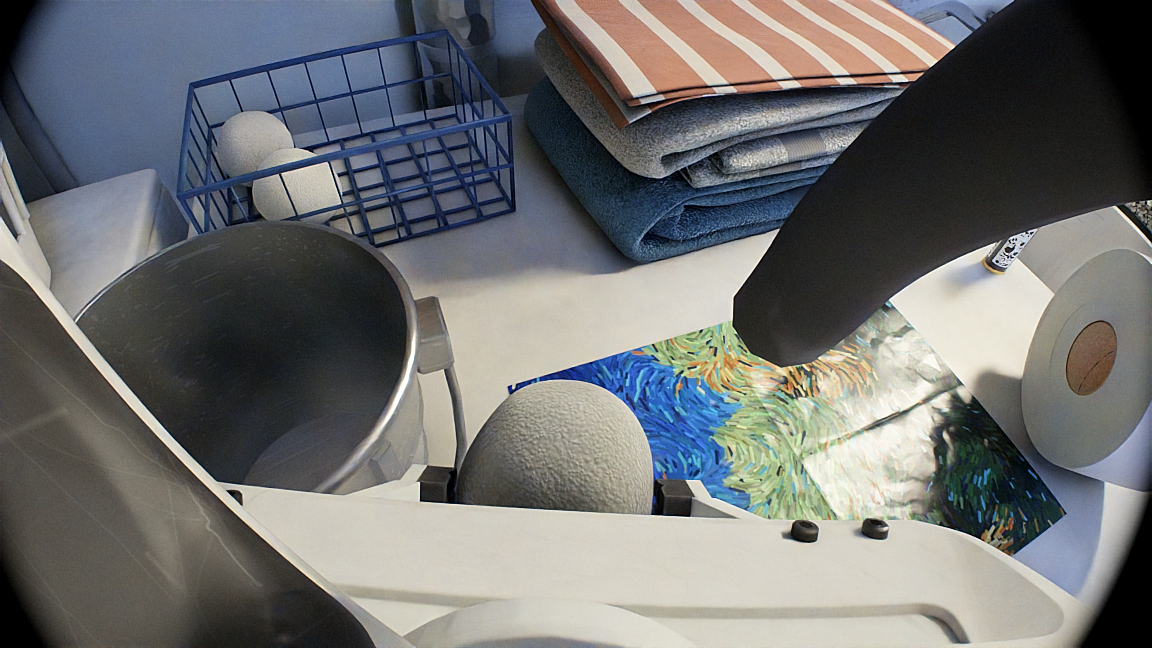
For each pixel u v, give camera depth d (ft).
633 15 1.265
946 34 2.808
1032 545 0.901
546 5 1.329
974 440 1.046
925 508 0.953
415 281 1.295
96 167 1.798
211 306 0.781
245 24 1.671
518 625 0.207
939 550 0.354
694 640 0.276
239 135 1.349
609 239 1.412
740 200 1.362
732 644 0.272
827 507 0.956
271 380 0.921
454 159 1.626
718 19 1.294
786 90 1.199
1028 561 0.881
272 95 1.882
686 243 1.362
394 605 0.292
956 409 1.095
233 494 0.370
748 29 1.255
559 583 0.312
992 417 1.085
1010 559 0.319
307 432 1.008
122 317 0.677
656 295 1.287
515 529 0.374
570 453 0.493
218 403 0.859
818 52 1.183
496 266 1.336
